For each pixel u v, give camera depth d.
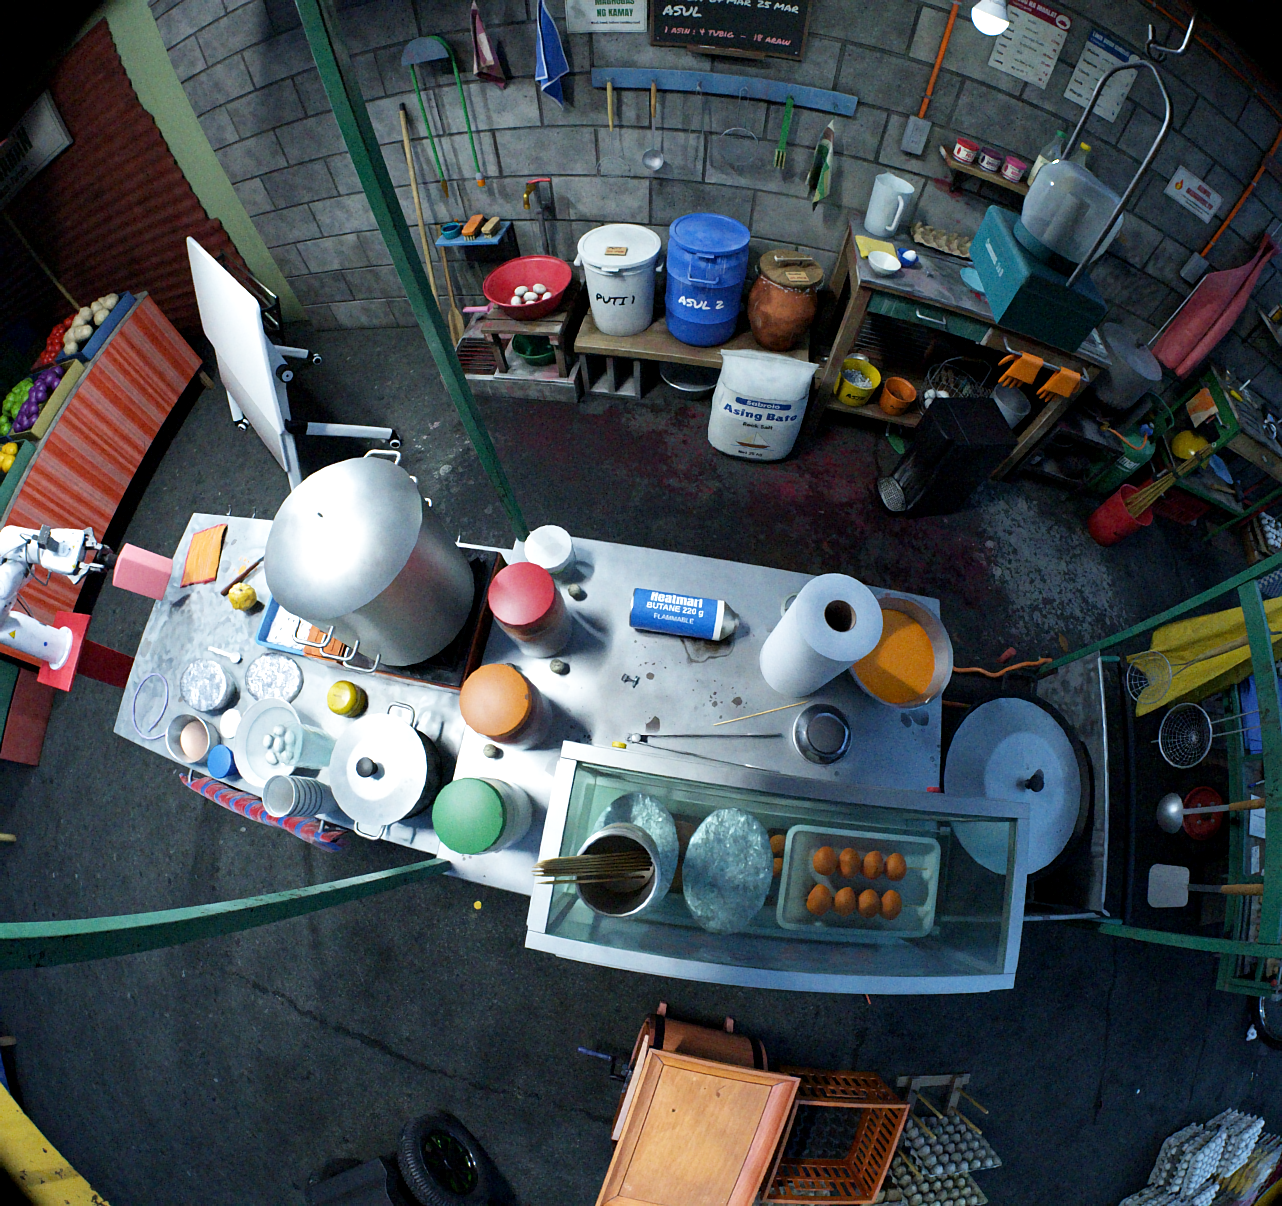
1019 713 0.867
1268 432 1.269
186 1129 1.070
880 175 1.262
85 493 1.580
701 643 0.870
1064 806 0.796
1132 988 1.313
